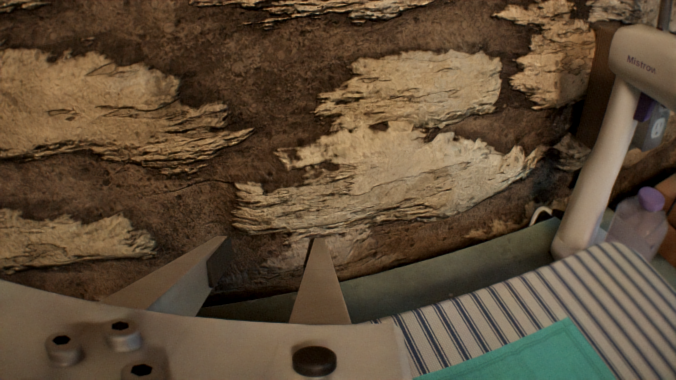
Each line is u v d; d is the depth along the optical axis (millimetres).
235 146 429
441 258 482
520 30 456
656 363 213
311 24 405
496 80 476
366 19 401
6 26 311
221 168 446
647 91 326
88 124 359
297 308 113
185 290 138
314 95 437
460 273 458
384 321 293
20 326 54
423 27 438
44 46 329
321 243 182
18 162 359
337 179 457
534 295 300
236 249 495
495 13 454
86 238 414
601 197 416
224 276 502
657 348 224
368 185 473
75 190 400
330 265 152
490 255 479
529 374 235
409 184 494
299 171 450
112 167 409
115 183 413
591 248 338
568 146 576
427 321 290
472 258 477
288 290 525
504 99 503
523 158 546
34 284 438
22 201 384
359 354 56
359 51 434
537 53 475
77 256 418
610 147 389
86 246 417
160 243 458
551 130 564
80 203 411
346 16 402
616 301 277
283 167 446
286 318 412
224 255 181
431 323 288
